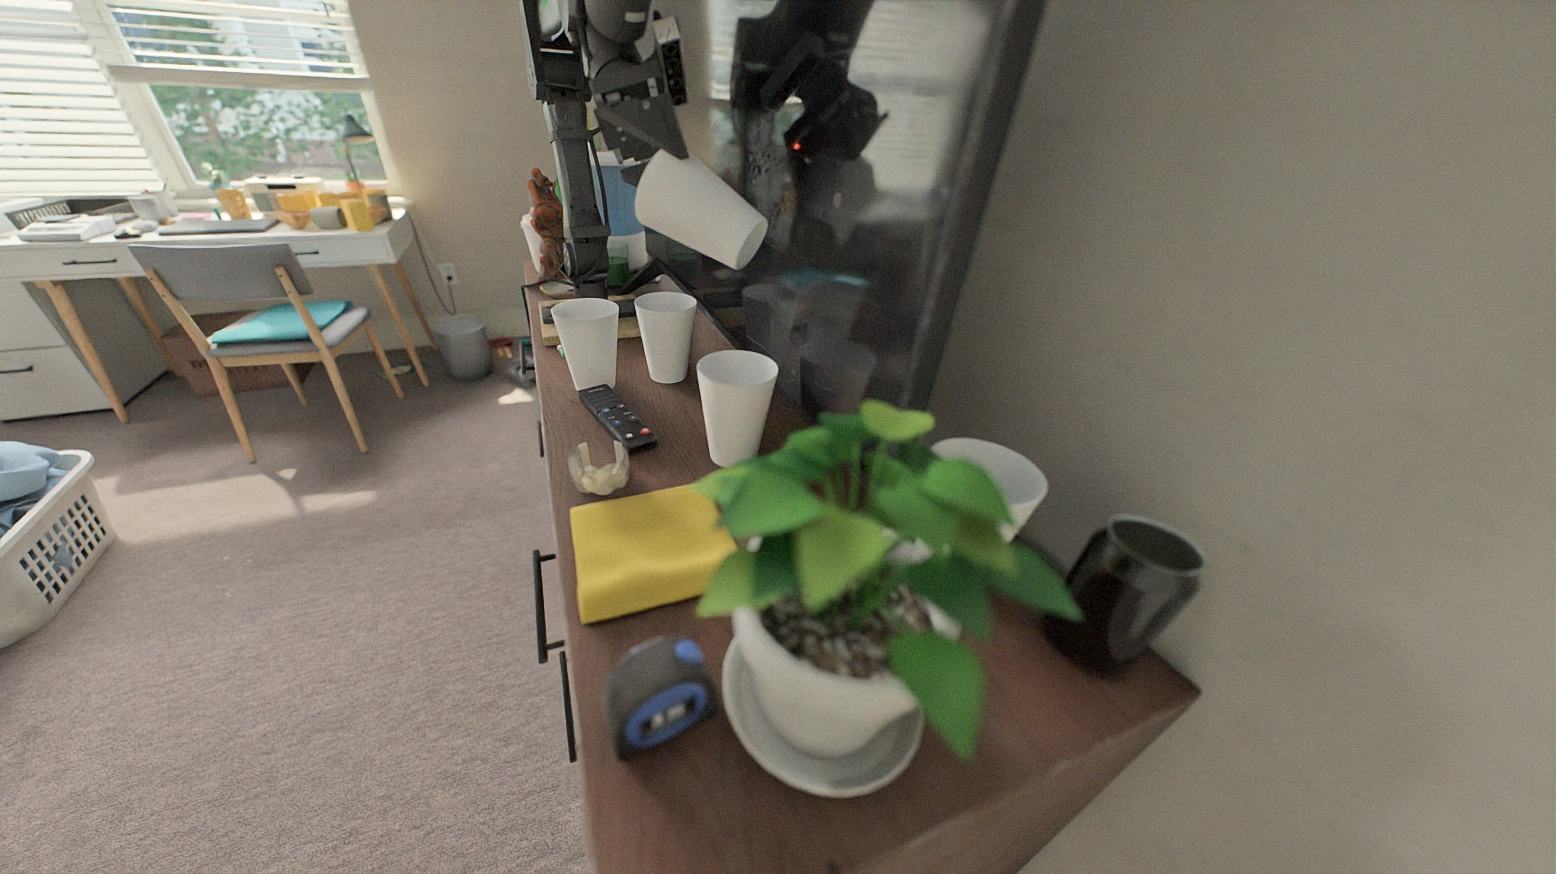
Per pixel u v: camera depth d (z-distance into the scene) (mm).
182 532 1606
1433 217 257
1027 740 341
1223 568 367
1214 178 335
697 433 648
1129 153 379
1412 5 252
